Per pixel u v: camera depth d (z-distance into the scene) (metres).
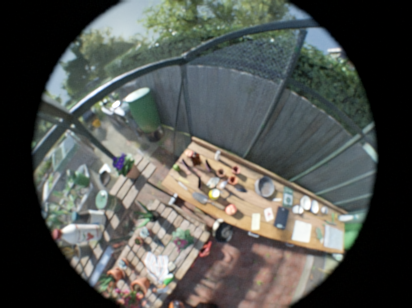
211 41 0.334
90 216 0.215
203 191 0.863
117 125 2.782
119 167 0.323
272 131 1.180
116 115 2.208
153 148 2.211
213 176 0.942
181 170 0.974
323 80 0.819
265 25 0.166
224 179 0.924
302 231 0.533
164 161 2.020
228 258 1.024
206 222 1.396
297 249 0.880
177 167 0.915
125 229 1.178
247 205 0.779
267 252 0.995
